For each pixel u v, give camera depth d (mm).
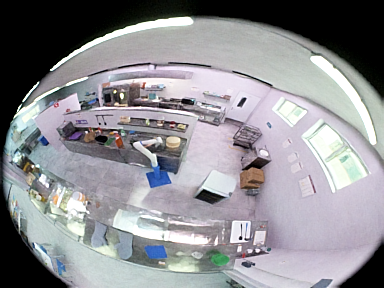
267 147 2842
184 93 3486
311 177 1339
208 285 1048
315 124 1291
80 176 1866
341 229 481
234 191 2734
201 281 1128
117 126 1825
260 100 3344
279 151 2323
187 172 2757
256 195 2753
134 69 1964
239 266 715
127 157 2090
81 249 815
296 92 1278
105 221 988
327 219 787
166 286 870
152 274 1057
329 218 763
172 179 2549
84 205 986
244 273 521
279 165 2238
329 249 431
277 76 810
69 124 1322
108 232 607
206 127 4220
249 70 1117
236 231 1341
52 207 646
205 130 4061
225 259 635
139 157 2048
